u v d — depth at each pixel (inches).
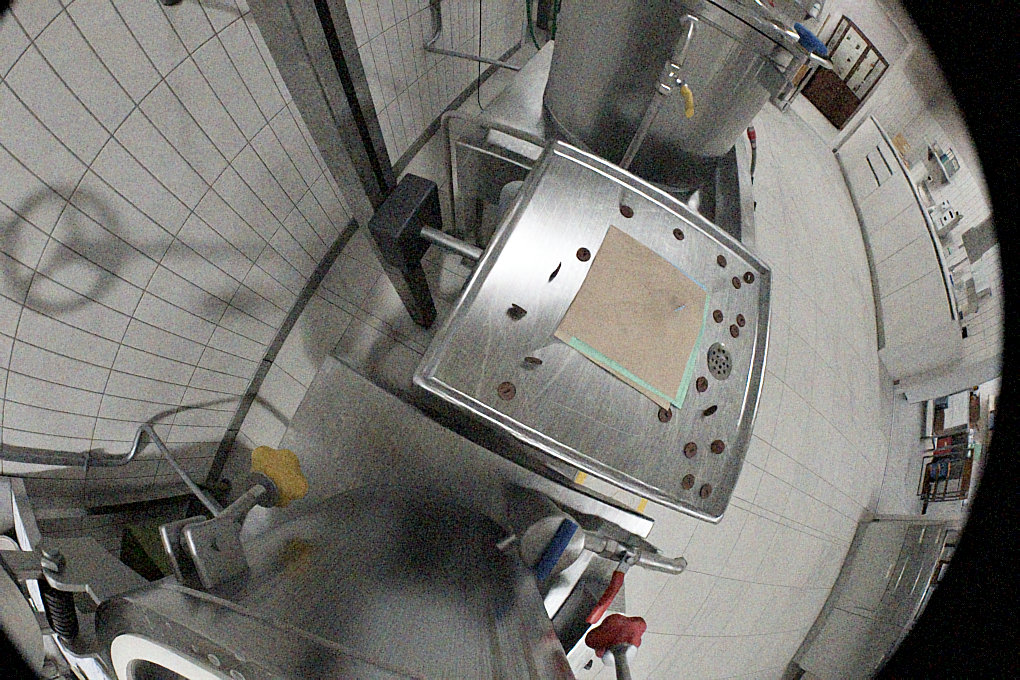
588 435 12.55
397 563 7.15
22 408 6.61
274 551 6.43
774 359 37.01
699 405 12.51
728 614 24.24
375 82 31.52
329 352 40.75
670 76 10.59
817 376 34.98
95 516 13.66
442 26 34.22
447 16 33.39
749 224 15.56
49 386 9.60
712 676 18.77
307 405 17.16
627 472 11.93
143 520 21.19
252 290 31.59
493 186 25.31
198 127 16.24
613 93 15.56
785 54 6.32
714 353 13.15
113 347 16.08
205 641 2.12
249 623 3.00
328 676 2.43
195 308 24.50
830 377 34.42
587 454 12.31
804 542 25.20
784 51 6.15
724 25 7.00
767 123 56.81
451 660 3.70
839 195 49.36
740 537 29.10
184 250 20.78
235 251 26.78
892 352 27.40
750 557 27.41
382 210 16.52
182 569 3.88
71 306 11.15
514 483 15.58
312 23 6.44
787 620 18.75
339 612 4.27
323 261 41.92
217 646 2.12
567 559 8.82
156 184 15.32
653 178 19.84
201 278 23.93
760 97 10.17
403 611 4.95
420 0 27.10
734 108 11.56
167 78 11.20
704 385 12.64
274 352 39.97
